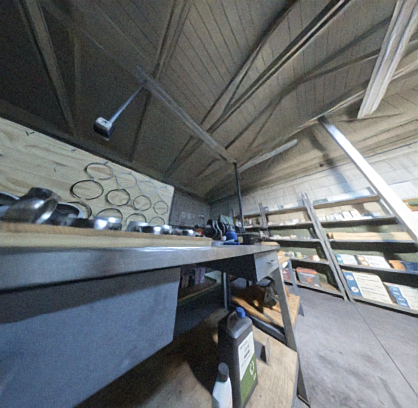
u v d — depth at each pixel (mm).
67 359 107
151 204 557
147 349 153
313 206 2186
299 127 1829
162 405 373
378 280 1346
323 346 799
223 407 301
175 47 1697
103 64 1707
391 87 1955
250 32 1690
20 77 1650
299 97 2492
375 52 1367
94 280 137
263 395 408
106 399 379
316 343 824
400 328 976
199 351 572
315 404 500
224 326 490
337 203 1969
